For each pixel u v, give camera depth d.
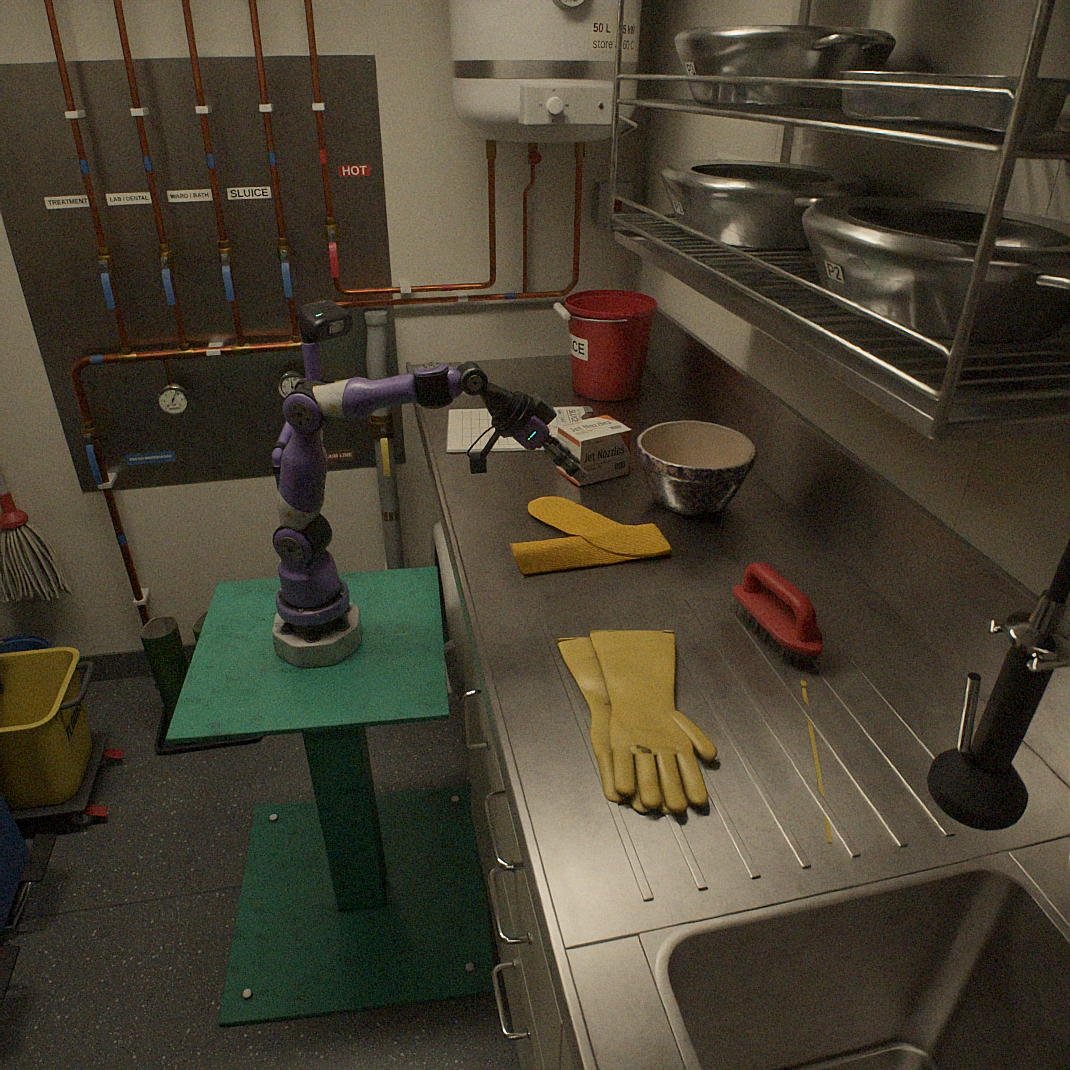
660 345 1.913
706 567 1.224
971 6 0.871
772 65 0.900
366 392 1.091
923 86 0.557
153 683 2.321
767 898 0.733
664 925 0.710
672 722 0.910
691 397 1.763
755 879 0.751
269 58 1.647
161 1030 1.466
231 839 1.852
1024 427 0.614
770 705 0.959
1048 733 0.867
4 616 2.158
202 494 2.108
